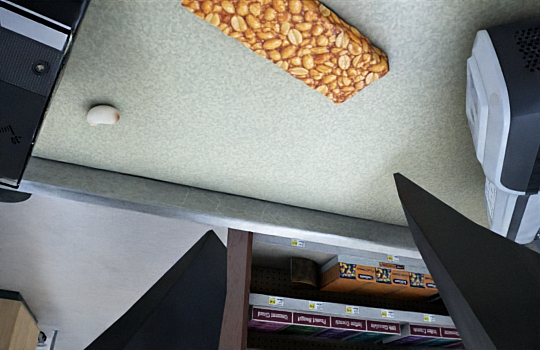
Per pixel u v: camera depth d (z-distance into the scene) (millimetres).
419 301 2011
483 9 230
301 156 361
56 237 2864
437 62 265
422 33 247
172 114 319
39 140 353
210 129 333
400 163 365
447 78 277
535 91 202
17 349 4275
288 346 1710
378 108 305
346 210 444
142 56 270
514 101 206
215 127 331
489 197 343
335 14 238
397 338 1720
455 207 431
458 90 286
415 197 103
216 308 127
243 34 233
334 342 1742
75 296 4191
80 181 379
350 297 1904
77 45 262
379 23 242
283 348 1700
